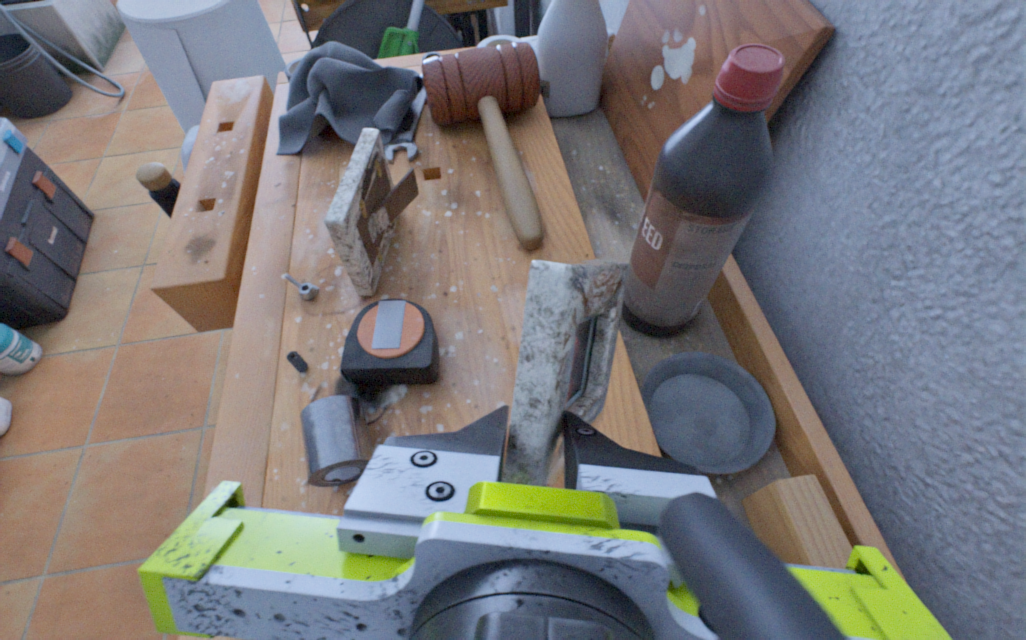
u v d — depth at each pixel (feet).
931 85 0.896
